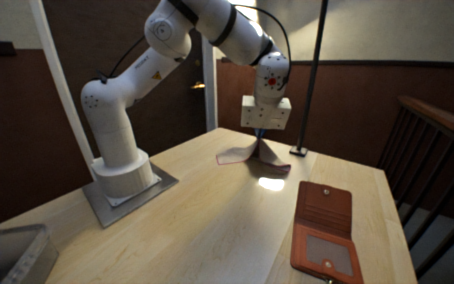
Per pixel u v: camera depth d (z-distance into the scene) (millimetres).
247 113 422
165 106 965
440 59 899
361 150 1349
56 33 521
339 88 1309
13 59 406
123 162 362
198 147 653
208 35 299
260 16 1399
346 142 1404
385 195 385
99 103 297
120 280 225
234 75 1300
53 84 492
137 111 835
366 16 1056
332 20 1186
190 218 334
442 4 816
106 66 674
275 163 513
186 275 235
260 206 365
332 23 1192
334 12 1161
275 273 237
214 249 273
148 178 411
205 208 360
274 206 364
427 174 1109
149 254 263
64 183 577
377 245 269
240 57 308
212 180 454
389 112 1151
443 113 543
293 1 1301
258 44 301
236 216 339
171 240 288
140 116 855
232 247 277
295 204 368
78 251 261
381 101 1162
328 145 1510
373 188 412
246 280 229
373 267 237
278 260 255
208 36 302
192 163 539
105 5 612
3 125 420
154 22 259
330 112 1411
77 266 238
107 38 650
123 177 352
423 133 679
